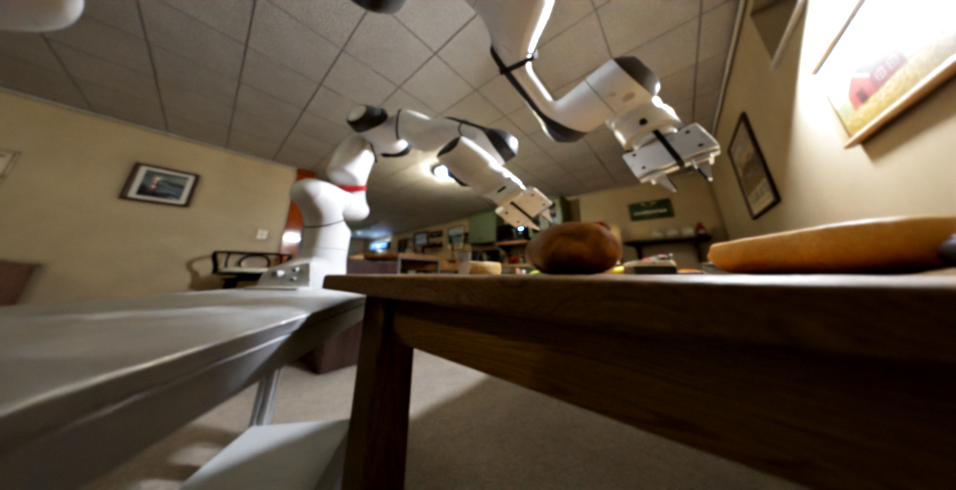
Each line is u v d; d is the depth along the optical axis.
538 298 0.132
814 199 0.826
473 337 0.233
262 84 1.369
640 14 0.995
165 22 1.031
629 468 0.689
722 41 1.109
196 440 0.800
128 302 0.321
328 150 2.104
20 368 0.100
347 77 1.318
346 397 1.079
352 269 1.555
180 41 1.116
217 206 1.980
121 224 1.617
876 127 0.514
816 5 0.618
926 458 0.087
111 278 1.551
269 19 1.018
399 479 0.301
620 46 1.136
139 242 1.658
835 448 0.099
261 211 2.189
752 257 0.260
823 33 0.618
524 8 0.299
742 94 1.184
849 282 0.071
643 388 0.142
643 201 2.773
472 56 1.189
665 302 0.096
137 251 1.645
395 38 1.099
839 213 0.723
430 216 4.537
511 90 1.410
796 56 0.738
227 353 0.145
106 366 0.102
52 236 1.430
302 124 1.737
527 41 0.336
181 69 1.270
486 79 1.330
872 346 0.065
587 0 0.945
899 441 0.091
